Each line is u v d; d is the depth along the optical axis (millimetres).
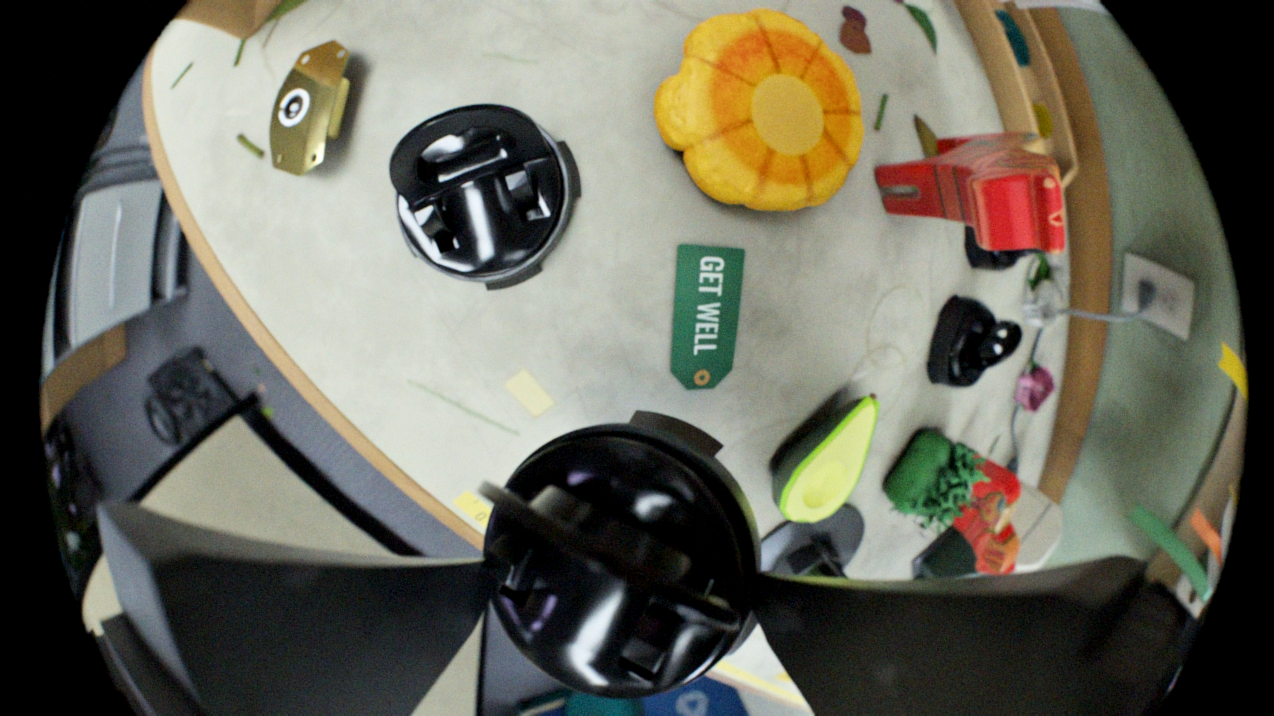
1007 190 93
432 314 172
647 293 193
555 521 50
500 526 95
